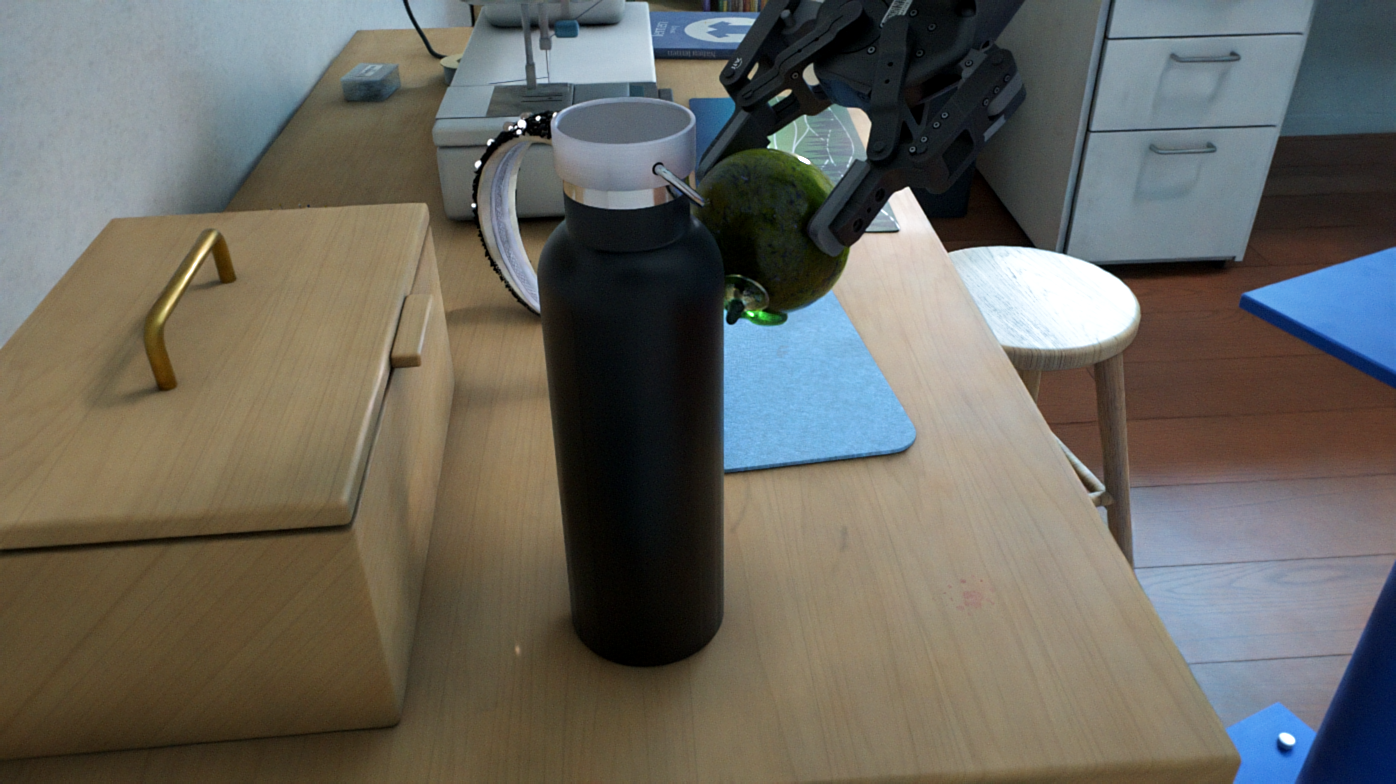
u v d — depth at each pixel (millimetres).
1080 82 2190
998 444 636
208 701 447
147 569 407
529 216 897
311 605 425
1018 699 477
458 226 900
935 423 655
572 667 495
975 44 469
